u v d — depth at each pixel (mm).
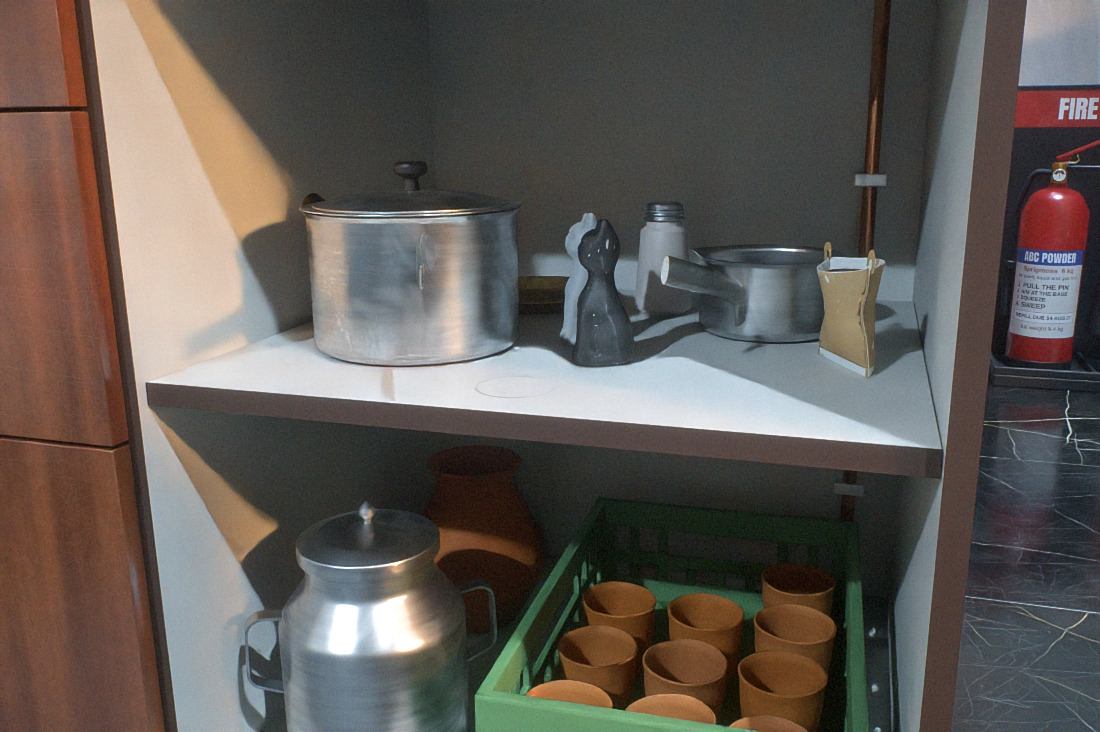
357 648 798
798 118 1067
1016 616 1358
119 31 696
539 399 687
